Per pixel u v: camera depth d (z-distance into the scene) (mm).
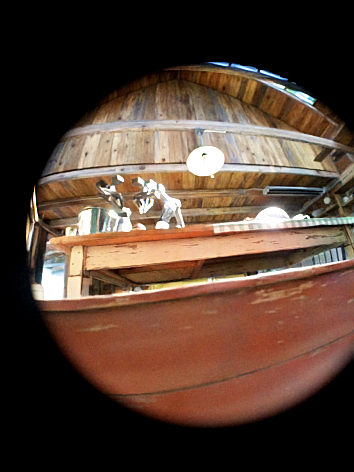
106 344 288
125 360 285
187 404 274
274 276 371
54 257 4909
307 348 348
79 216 747
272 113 2980
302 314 375
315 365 335
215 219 3994
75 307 280
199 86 3044
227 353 320
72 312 295
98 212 751
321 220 889
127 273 903
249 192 2974
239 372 310
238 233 841
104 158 1978
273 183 2956
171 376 289
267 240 854
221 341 327
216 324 338
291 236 889
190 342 317
